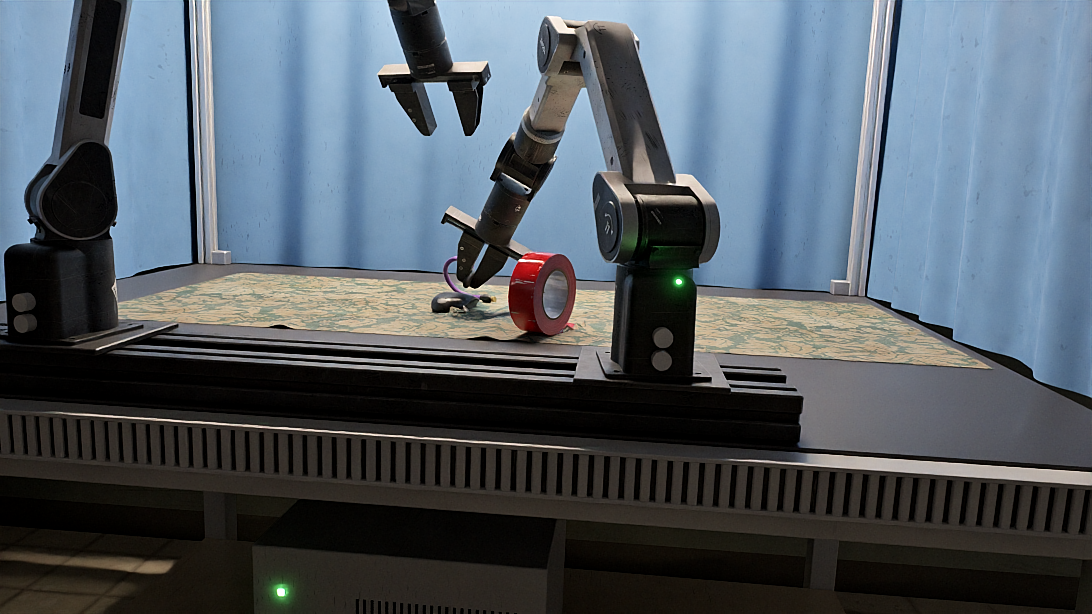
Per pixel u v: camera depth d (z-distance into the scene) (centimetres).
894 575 201.1
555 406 66.5
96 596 188.3
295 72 160.6
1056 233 86.4
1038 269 94.1
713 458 60.9
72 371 70.6
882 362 94.8
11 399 69.2
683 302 63.9
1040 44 96.7
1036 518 59.1
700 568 205.6
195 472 65.4
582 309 124.2
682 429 65.1
